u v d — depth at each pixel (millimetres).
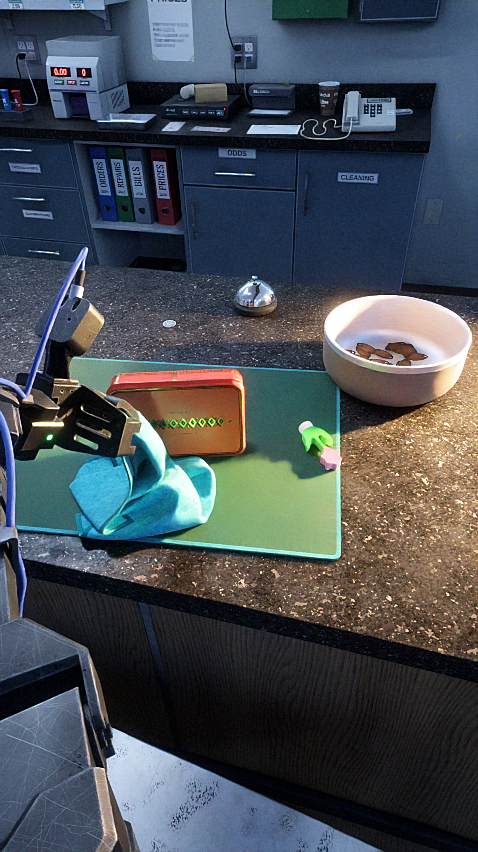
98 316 497
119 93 2482
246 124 2289
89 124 2367
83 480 678
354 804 918
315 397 824
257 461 722
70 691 220
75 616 759
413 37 2256
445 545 615
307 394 831
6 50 2696
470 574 586
